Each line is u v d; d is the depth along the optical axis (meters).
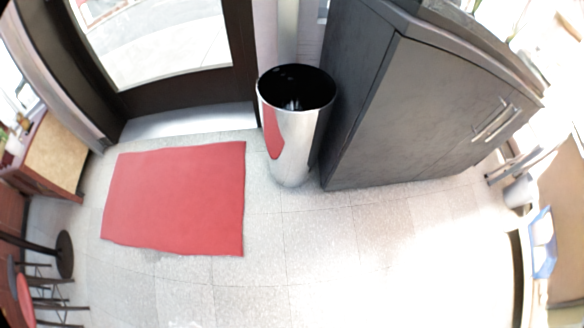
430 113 0.330
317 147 0.561
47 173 0.367
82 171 0.740
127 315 0.429
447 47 0.178
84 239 0.548
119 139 0.871
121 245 0.596
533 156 0.478
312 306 0.580
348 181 0.659
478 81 0.231
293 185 0.773
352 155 0.477
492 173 0.836
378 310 0.566
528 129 0.550
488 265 0.608
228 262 0.643
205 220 0.709
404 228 0.738
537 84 0.205
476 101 0.283
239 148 0.877
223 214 0.726
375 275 0.641
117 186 0.728
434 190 0.833
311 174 0.779
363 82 0.314
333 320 0.551
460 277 0.602
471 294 0.543
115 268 0.532
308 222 0.742
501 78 0.202
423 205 0.792
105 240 0.585
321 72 0.469
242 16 0.434
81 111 0.533
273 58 0.597
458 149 0.507
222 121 0.954
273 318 0.549
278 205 0.769
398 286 0.613
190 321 0.497
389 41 0.207
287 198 0.785
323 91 0.514
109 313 0.396
